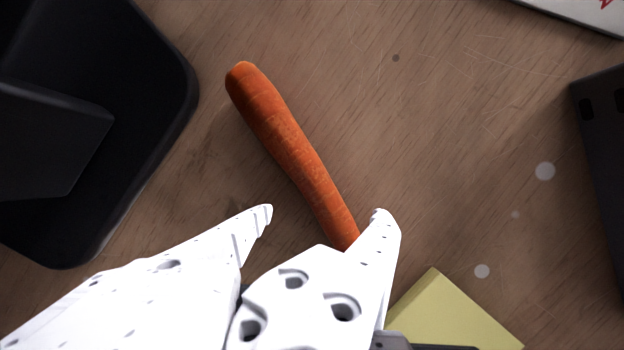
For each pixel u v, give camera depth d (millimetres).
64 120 108
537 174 131
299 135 118
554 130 129
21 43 132
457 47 128
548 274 136
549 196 132
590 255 133
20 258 158
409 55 130
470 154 133
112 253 153
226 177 143
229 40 136
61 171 123
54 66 132
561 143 129
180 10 136
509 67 127
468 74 129
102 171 136
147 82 129
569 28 124
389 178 137
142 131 132
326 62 133
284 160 118
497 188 133
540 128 129
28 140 101
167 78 128
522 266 136
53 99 100
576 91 123
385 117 134
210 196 145
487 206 135
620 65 104
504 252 136
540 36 125
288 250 145
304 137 121
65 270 157
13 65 133
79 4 128
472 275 139
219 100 139
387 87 132
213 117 141
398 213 138
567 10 121
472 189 134
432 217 137
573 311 137
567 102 127
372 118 134
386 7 129
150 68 128
